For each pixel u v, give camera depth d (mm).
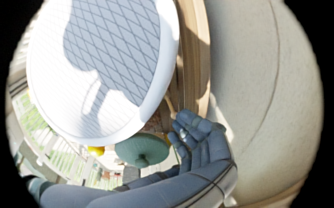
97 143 97
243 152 109
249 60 80
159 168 1042
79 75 59
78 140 93
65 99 65
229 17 72
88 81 64
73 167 1139
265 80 64
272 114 57
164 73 67
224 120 169
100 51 54
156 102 80
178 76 240
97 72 62
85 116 81
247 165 94
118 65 64
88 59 55
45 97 53
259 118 83
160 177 74
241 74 104
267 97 66
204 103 160
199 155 80
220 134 53
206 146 69
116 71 66
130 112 87
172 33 52
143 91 78
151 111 84
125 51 59
